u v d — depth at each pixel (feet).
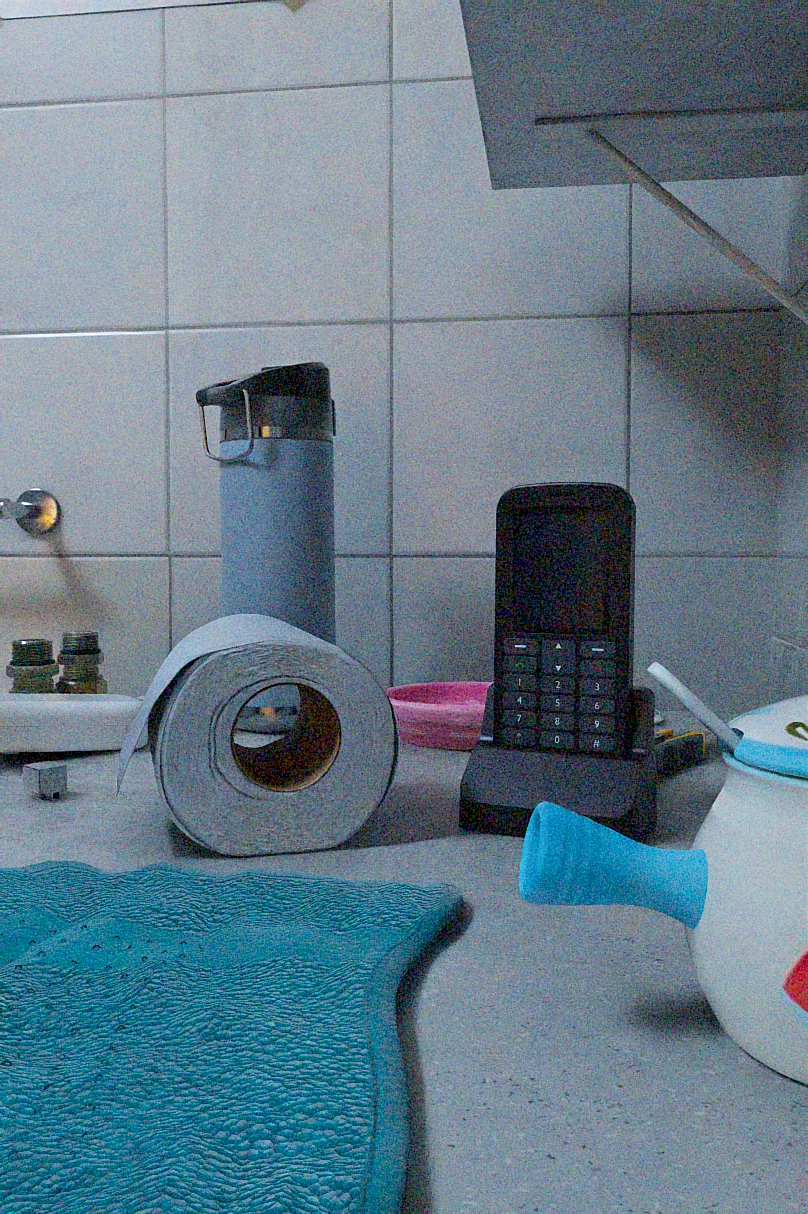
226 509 2.380
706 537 2.883
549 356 2.917
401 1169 0.674
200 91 3.015
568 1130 0.765
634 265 2.874
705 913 0.869
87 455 3.116
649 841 1.514
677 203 2.210
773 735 0.853
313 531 2.367
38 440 3.134
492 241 2.923
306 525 2.354
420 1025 0.933
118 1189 0.659
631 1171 0.715
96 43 3.051
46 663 2.512
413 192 2.946
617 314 2.886
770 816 0.841
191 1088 0.795
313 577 2.371
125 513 3.108
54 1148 0.708
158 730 1.407
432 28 2.917
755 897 0.821
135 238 3.063
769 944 0.804
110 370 3.093
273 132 2.992
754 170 2.517
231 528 2.368
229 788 1.424
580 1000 0.984
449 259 2.942
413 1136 0.758
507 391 2.937
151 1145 0.712
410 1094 0.816
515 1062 0.866
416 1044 0.898
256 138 3.000
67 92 3.070
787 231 2.746
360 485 3.007
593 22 1.805
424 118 2.932
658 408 2.883
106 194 3.069
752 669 2.883
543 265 2.907
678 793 1.807
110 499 3.112
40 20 3.070
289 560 2.340
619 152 2.223
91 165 3.070
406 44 2.929
